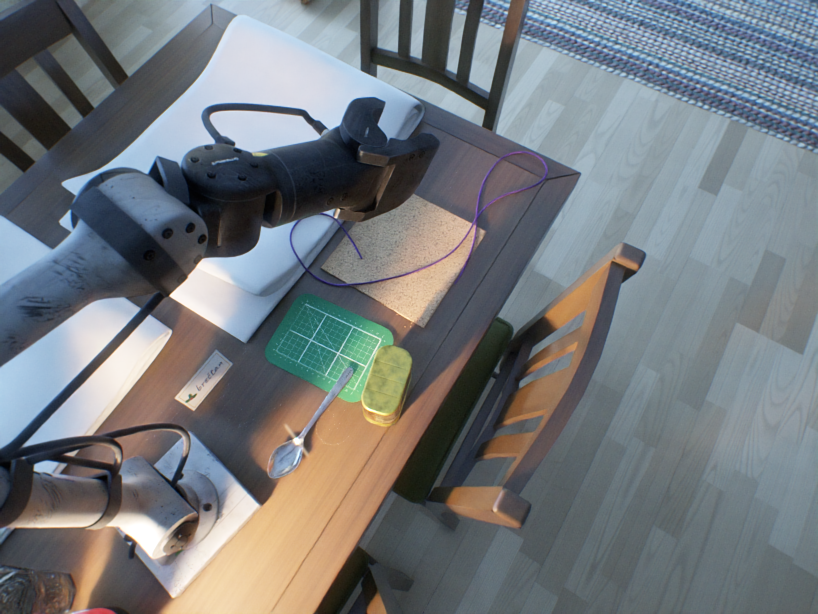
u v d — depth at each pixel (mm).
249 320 865
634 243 1785
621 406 1565
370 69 1434
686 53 2128
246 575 725
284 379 836
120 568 731
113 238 335
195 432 805
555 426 637
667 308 1687
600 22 2208
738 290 1707
